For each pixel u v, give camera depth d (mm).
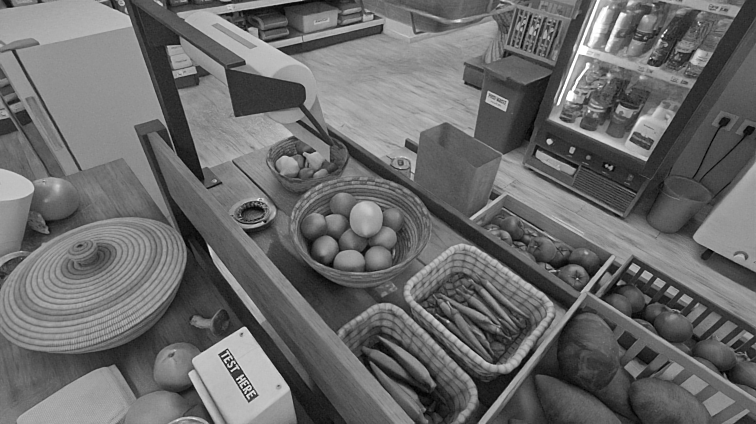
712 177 2204
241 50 537
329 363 442
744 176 1574
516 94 2169
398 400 488
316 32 3533
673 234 1993
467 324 571
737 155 2081
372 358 528
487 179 1033
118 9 2413
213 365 427
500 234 921
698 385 507
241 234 535
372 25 3875
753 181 1542
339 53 3610
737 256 1657
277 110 510
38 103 1285
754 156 1827
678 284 813
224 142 2406
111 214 733
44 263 519
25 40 1223
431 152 1070
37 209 669
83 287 494
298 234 668
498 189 2196
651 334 485
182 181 644
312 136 682
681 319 763
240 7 2942
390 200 760
